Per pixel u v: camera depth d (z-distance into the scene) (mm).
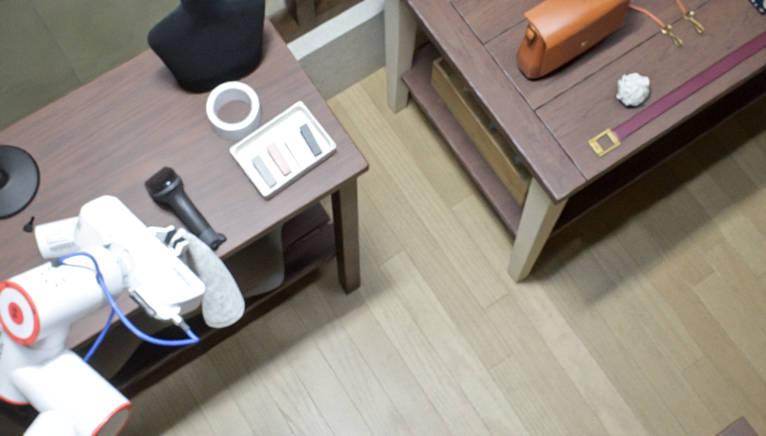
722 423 2651
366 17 2732
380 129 2946
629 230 2841
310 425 2639
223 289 1600
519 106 2147
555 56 2070
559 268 2799
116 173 2040
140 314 2363
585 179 2089
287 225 2623
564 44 2050
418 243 2822
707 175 2903
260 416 2647
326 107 2097
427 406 2660
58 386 1300
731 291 2780
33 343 1288
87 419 1286
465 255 2810
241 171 2044
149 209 2013
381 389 2675
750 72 2181
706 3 2243
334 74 2872
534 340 2726
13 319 1270
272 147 2034
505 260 2806
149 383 2675
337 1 2691
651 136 2125
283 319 2740
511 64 2183
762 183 2896
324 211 2638
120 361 2362
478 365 2700
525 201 2613
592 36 2101
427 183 2886
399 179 2890
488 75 2173
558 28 2011
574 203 2631
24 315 1255
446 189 2880
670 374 2696
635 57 2192
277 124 2073
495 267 2798
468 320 2744
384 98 2982
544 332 2734
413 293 2770
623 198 2875
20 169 2029
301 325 2735
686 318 2751
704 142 2940
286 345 2715
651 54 2195
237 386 2674
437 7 2232
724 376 2695
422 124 2953
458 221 2846
